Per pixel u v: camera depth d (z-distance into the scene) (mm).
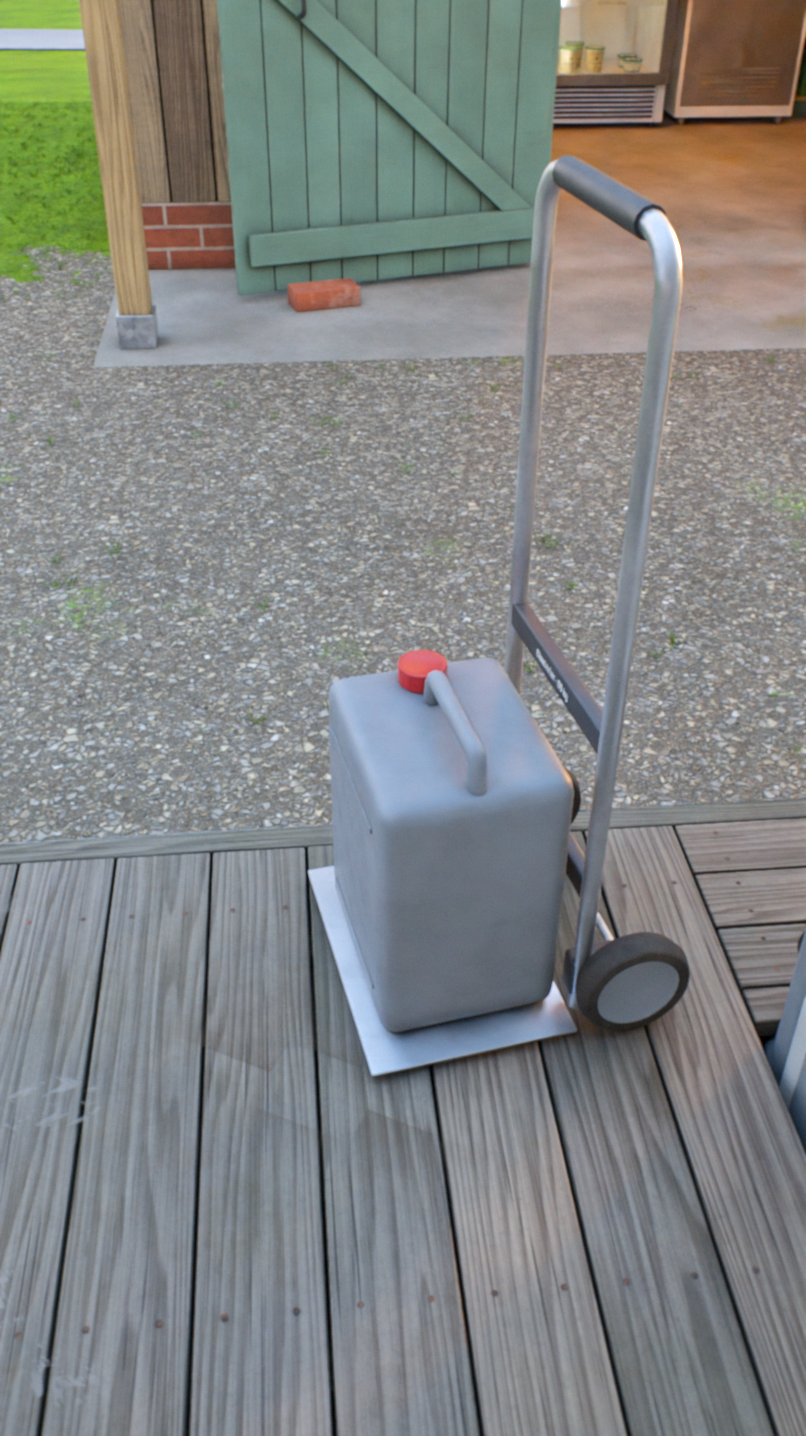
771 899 1815
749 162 5625
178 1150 1470
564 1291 1333
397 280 4179
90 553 2643
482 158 4019
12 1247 1368
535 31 3857
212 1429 1217
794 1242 1380
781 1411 1234
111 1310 1313
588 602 2493
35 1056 1578
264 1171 1448
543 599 2501
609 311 3934
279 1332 1295
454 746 1466
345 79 3729
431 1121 1504
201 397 3347
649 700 2219
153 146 4030
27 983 1676
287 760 2072
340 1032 1612
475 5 3749
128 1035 1607
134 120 3981
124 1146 1474
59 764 2059
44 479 2932
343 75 3721
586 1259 1364
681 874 1857
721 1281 1343
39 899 1805
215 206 4154
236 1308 1316
